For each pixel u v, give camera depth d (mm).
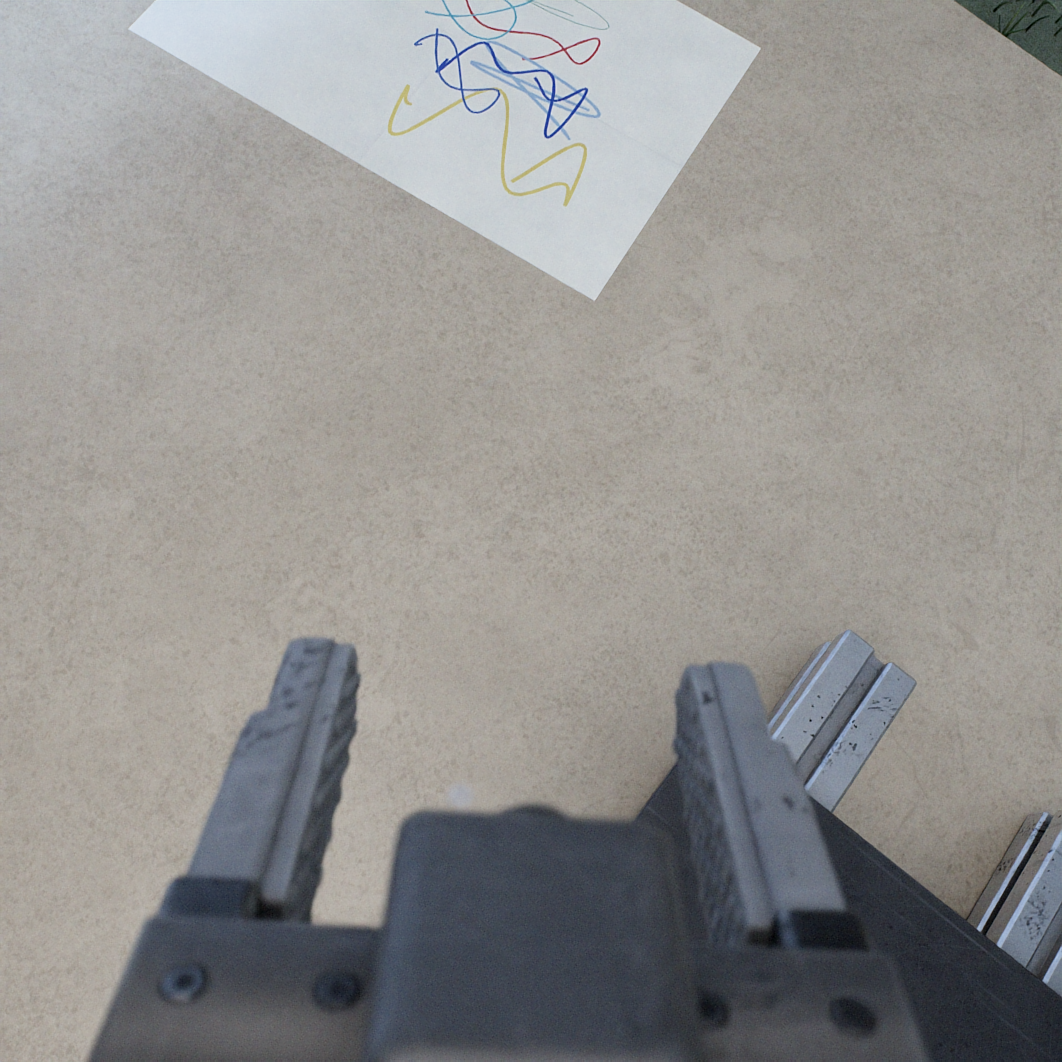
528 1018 84
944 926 475
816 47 683
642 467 576
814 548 575
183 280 573
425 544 546
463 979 87
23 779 487
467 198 613
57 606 512
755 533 573
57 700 499
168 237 580
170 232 581
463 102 633
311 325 575
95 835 484
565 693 533
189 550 529
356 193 604
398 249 597
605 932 92
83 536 524
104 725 499
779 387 603
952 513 593
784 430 595
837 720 512
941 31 701
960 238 652
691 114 653
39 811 483
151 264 574
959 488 599
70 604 513
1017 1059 462
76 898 475
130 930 474
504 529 555
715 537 569
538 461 569
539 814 106
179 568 526
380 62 633
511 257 605
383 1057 81
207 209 588
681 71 662
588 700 533
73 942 469
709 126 652
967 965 472
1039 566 590
